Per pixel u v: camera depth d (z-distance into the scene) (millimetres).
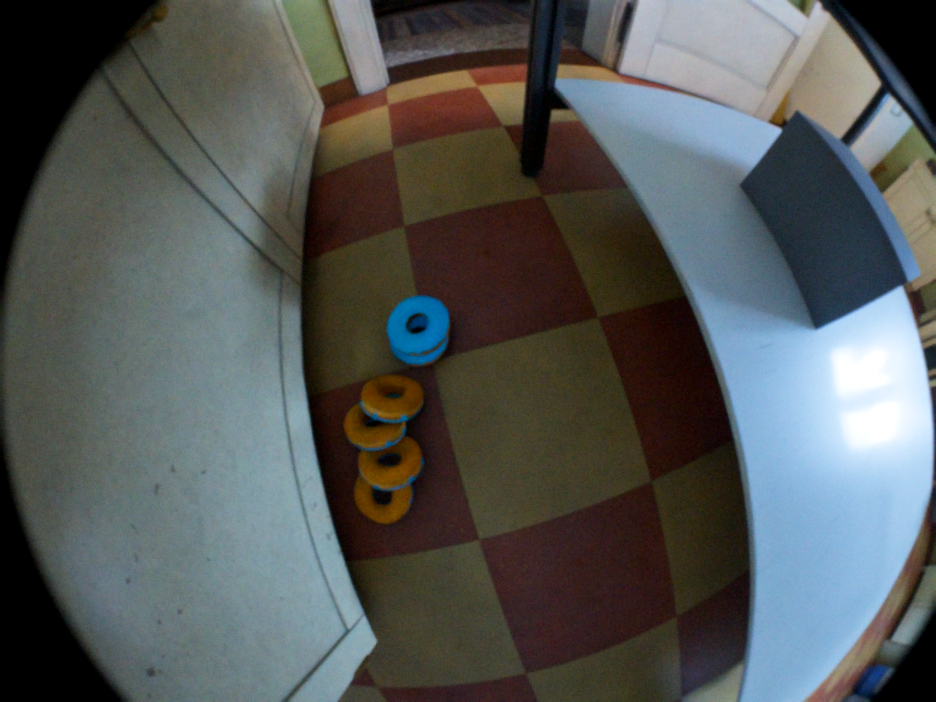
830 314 236
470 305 522
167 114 99
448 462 460
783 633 168
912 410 229
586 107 357
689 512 433
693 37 506
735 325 267
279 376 349
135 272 121
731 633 354
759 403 247
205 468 182
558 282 534
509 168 607
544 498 446
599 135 336
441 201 582
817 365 257
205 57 110
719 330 266
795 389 250
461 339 508
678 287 535
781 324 269
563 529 434
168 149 123
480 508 443
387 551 423
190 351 193
